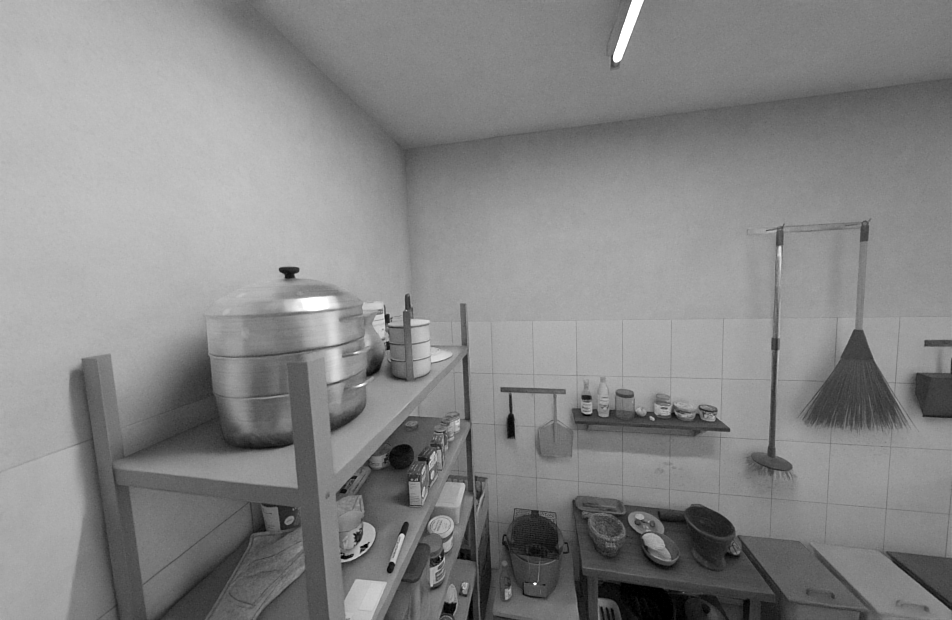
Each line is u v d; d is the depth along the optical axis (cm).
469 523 158.3
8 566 46.1
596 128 165.8
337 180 124.1
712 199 158.2
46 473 49.8
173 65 68.7
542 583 154.5
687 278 163.5
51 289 50.8
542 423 185.6
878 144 143.2
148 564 62.4
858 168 145.4
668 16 97.6
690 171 159.0
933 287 143.8
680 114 157.6
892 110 141.2
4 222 46.5
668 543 146.5
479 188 180.7
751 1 93.3
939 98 137.6
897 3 96.0
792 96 146.2
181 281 69.2
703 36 106.5
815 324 154.1
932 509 151.3
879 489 154.9
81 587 53.3
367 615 61.3
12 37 47.6
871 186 145.1
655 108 152.2
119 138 59.5
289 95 100.9
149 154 64.0
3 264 46.3
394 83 125.4
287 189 99.2
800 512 162.7
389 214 166.9
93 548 54.8
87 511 54.2
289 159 100.3
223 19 80.0
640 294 168.7
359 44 104.2
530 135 172.7
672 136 159.2
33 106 49.4
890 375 150.0
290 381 44.9
